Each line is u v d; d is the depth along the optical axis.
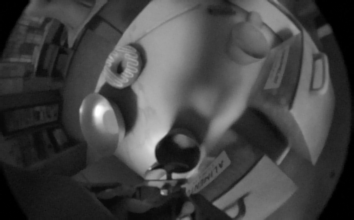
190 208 0.065
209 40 0.177
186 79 0.199
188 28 0.180
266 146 0.178
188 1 0.165
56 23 0.468
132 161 0.253
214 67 0.184
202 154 0.212
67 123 1.629
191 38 0.183
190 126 0.209
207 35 0.175
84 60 1.283
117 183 0.091
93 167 0.245
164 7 0.179
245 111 0.183
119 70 0.225
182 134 0.153
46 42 0.519
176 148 0.218
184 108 0.207
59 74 1.300
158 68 0.206
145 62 0.210
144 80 0.215
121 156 0.259
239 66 0.173
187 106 0.205
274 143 0.172
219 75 0.185
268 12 0.082
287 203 0.065
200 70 0.191
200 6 0.163
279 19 0.074
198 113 0.203
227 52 0.168
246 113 0.183
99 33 0.455
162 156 0.188
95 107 0.230
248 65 0.167
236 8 0.142
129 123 0.237
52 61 0.910
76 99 1.426
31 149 0.552
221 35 0.169
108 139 0.241
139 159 0.246
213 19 0.164
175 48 0.193
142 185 0.104
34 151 0.614
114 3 1.029
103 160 0.297
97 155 0.424
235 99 0.184
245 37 0.143
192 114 0.206
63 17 0.149
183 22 0.180
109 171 0.276
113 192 0.057
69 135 1.674
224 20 0.159
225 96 0.188
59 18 0.135
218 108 0.194
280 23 0.081
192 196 0.072
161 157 0.184
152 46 0.201
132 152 0.248
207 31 0.174
